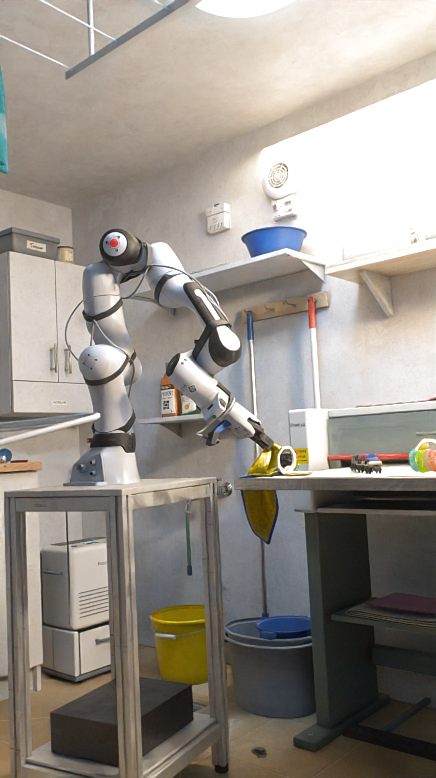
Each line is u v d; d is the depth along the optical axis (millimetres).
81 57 2335
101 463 1872
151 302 3318
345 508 2109
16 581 1787
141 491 1706
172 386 3083
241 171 2968
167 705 1852
